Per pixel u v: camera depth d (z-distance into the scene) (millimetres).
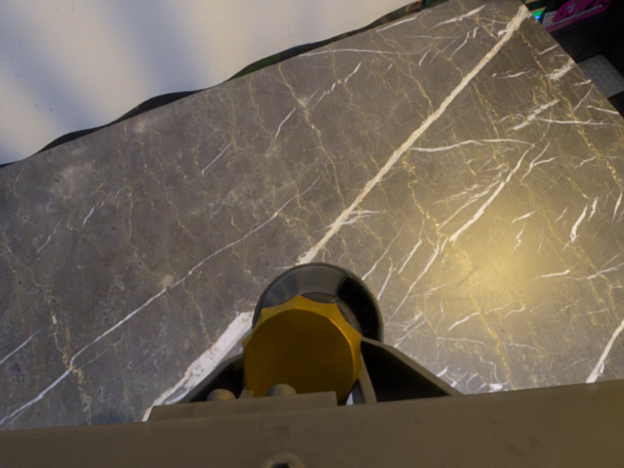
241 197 558
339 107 609
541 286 513
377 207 552
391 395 99
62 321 500
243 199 557
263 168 573
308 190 561
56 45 462
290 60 640
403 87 621
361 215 548
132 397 469
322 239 536
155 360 484
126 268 523
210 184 565
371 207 552
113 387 473
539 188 561
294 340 78
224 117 603
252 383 78
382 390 102
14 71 473
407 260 526
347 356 77
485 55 643
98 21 471
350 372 77
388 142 587
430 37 656
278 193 560
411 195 558
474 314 502
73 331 495
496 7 680
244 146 586
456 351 486
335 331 78
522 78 628
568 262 524
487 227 541
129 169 573
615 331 493
